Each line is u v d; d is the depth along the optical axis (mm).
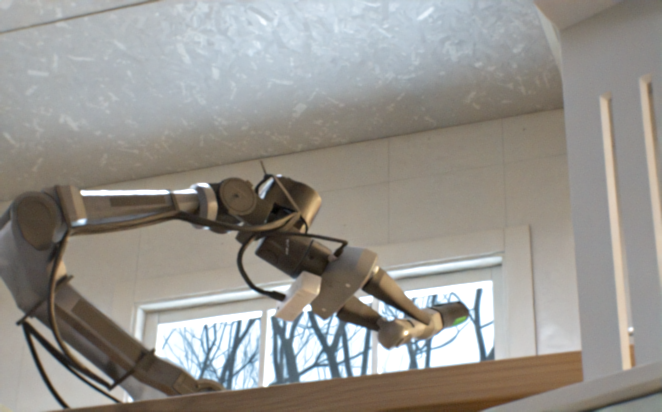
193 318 4274
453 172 4137
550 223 3948
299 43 3847
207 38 3833
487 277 3997
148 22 3772
